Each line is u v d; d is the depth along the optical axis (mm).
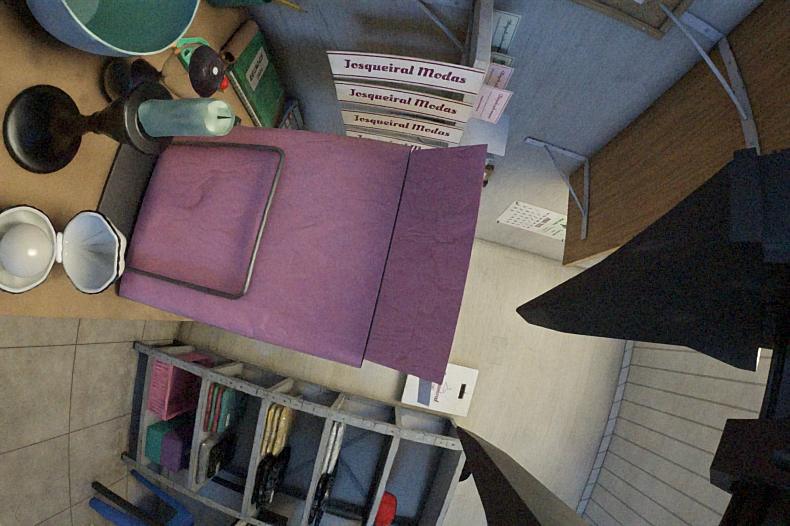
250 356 1620
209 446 1297
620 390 1334
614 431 1304
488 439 1440
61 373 920
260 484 1223
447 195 295
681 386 938
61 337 905
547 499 64
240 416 1488
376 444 1510
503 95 371
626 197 474
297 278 332
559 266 1448
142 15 223
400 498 1474
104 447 1177
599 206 572
